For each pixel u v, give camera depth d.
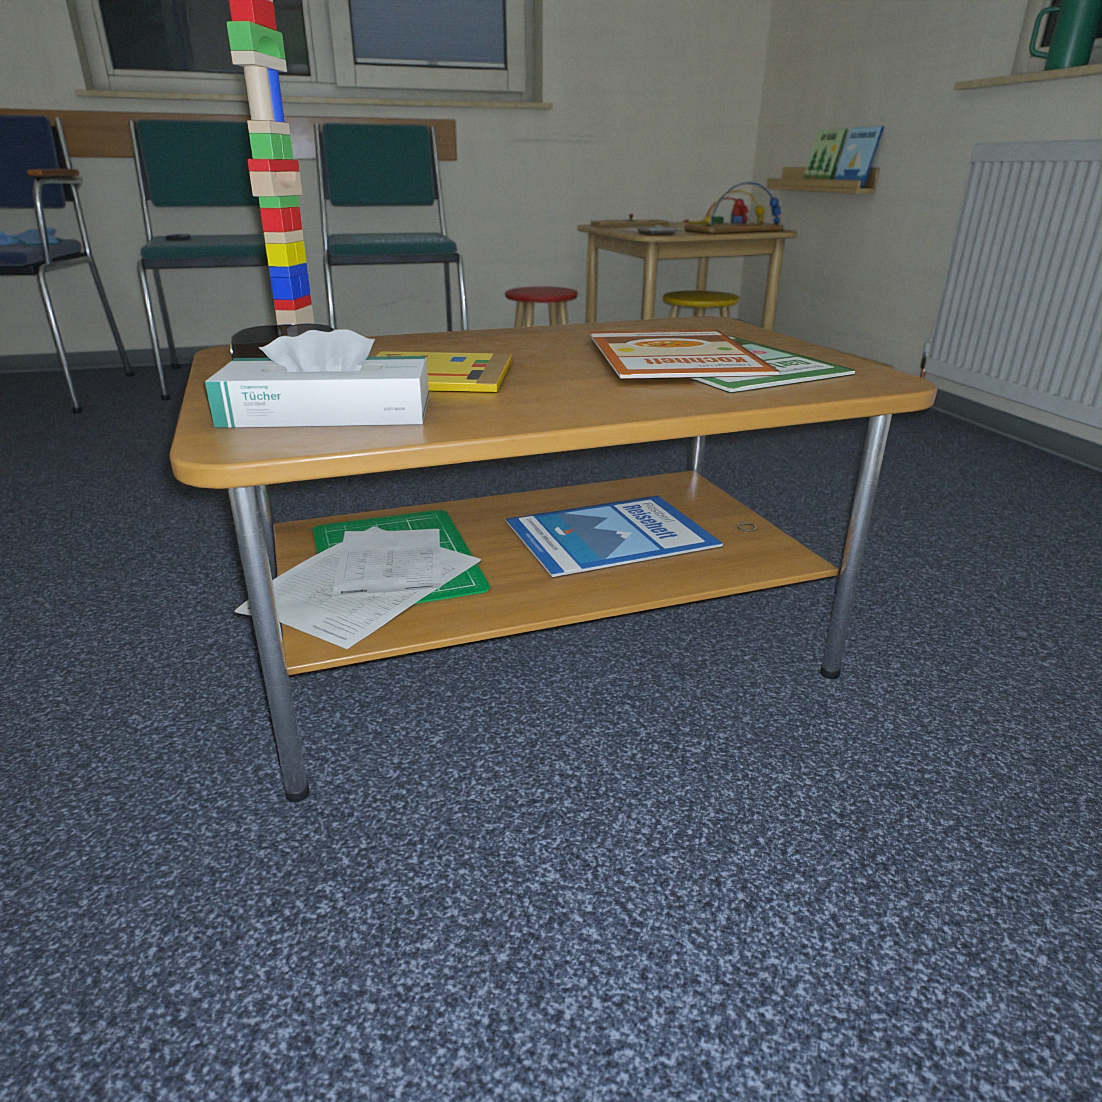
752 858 0.900
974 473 2.023
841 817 0.957
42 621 1.361
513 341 1.247
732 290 3.625
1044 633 1.335
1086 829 0.943
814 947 0.799
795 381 1.009
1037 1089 0.680
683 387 0.992
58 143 2.549
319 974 0.771
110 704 1.153
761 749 1.067
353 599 1.058
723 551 1.201
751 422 0.906
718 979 0.767
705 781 1.012
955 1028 0.726
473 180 3.120
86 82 2.685
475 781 1.010
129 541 1.648
